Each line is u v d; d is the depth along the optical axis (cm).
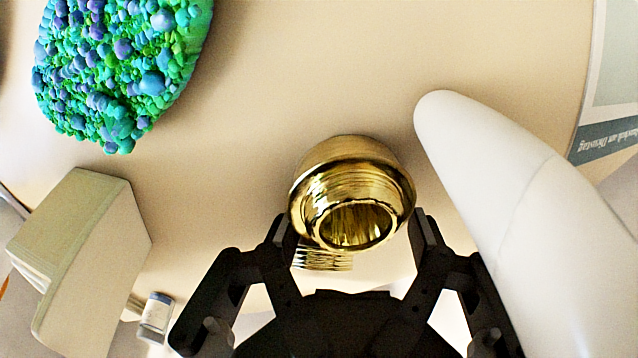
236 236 18.5
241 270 10.9
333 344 6.9
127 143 9.9
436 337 6.6
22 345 19.7
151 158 13.7
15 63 7.4
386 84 11.5
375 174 11.4
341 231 14.4
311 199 11.8
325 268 14.0
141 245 17.1
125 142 9.7
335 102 12.1
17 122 10.3
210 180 15.0
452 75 11.1
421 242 11.5
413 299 7.6
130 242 15.3
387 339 6.1
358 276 23.0
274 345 6.9
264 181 15.1
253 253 11.8
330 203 10.9
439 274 9.0
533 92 11.3
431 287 7.9
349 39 10.1
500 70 10.7
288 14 9.4
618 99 10.1
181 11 7.0
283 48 10.3
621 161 15.0
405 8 9.2
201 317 7.7
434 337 6.6
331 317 7.9
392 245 19.9
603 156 14.0
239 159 14.0
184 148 13.4
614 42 7.4
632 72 8.2
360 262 21.3
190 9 7.0
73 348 7.0
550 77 10.6
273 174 14.8
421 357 6.0
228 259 10.8
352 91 11.7
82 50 7.0
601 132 12.3
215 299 8.6
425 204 16.9
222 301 9.1
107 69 8.0
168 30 7.5
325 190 11.3
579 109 11.7
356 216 15.3
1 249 12.3
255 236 18.5
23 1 5.2
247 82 11.3
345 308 8.2
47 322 5.5
